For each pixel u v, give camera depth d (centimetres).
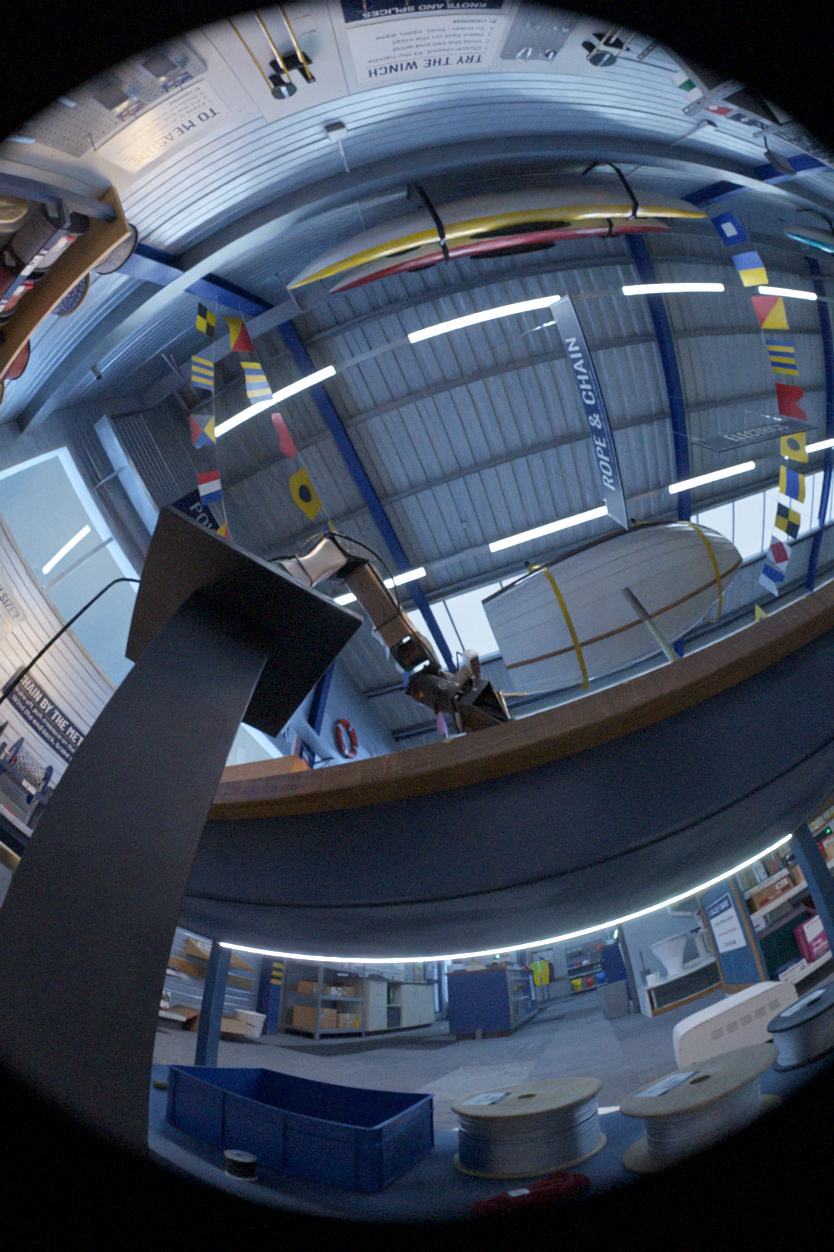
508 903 35.1
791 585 681.8
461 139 106.3
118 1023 6.5
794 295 196.0
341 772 44.6
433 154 116.5
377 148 105.6
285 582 35.3
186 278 161.1
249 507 563.9
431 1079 91.5
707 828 29.1
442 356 446.8
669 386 440.5
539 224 171.2
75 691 218.8
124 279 132.4
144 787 19.2
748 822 31.8
